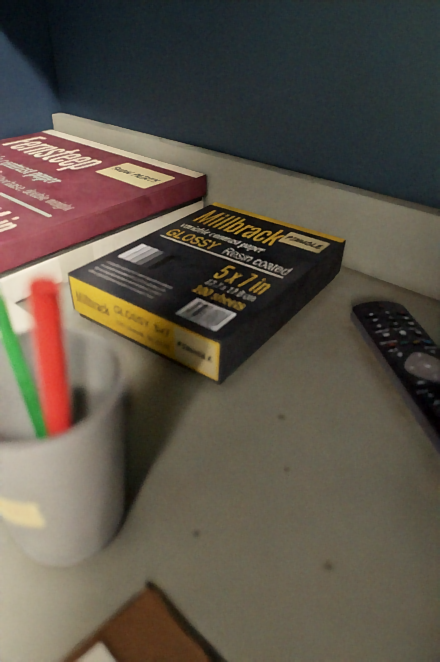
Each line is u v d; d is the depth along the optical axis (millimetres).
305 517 264
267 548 248
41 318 144
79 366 242
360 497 275
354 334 408
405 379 333
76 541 224
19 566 236
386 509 269
